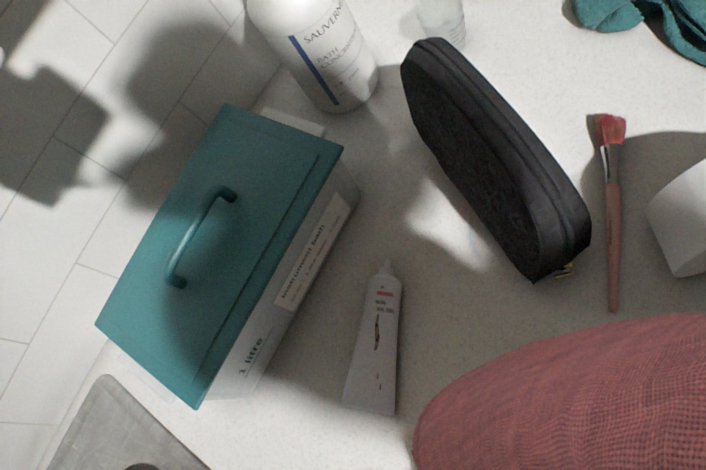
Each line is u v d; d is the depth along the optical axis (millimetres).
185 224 473
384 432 437
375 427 441
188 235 430
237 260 440
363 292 491
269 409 479
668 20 453
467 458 141
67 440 537
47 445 545
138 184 525
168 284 436
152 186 542
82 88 428
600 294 419
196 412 502
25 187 418
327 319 493
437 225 490
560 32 520
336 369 472
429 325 459
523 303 438
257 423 477
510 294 445
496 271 456
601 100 479
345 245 514
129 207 527
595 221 441
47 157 426
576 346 128
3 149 388
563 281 433
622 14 487
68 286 497
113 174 494
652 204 353
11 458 504
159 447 499
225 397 498
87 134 451
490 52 539
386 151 537
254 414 482
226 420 489
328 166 445
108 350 566
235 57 565
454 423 160
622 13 487
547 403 102
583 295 423
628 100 469
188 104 538
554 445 90
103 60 434
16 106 383
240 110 503
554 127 485
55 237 464
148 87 487
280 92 615
